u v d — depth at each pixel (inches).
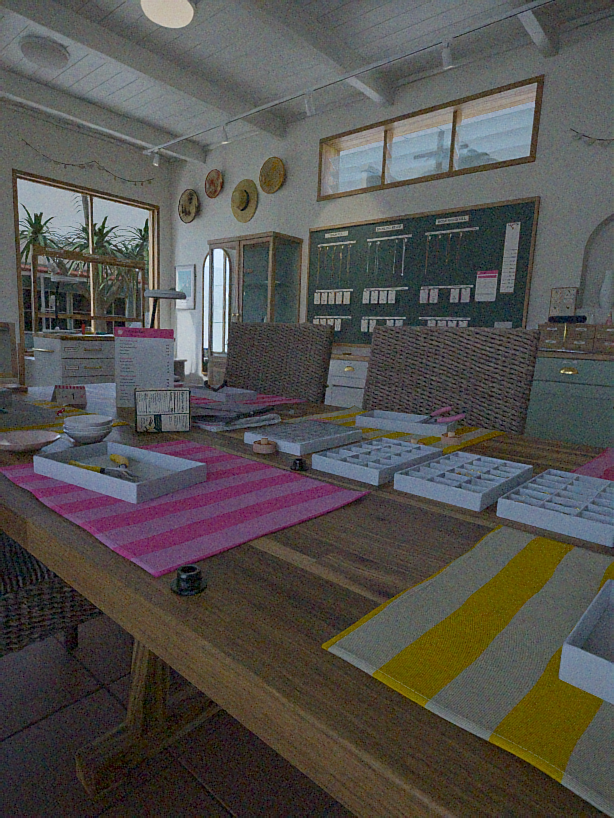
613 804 8.93
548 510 22.22
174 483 25.18
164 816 38.57
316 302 177.88
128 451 30.27
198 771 42.62
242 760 43.91
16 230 185.24
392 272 157.80
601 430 108.88
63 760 43.14
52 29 121.26
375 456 32.59
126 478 26.54
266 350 69.52
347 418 50.04
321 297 176.18
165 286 236.50
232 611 14.72
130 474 26.49
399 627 14.07
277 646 13.17
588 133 120.14
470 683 11.96
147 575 16.65
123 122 184.71
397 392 55.34
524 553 19.48
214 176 208.54
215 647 13.03
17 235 185.72
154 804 39.51
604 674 11.54
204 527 20.80
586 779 9.41
